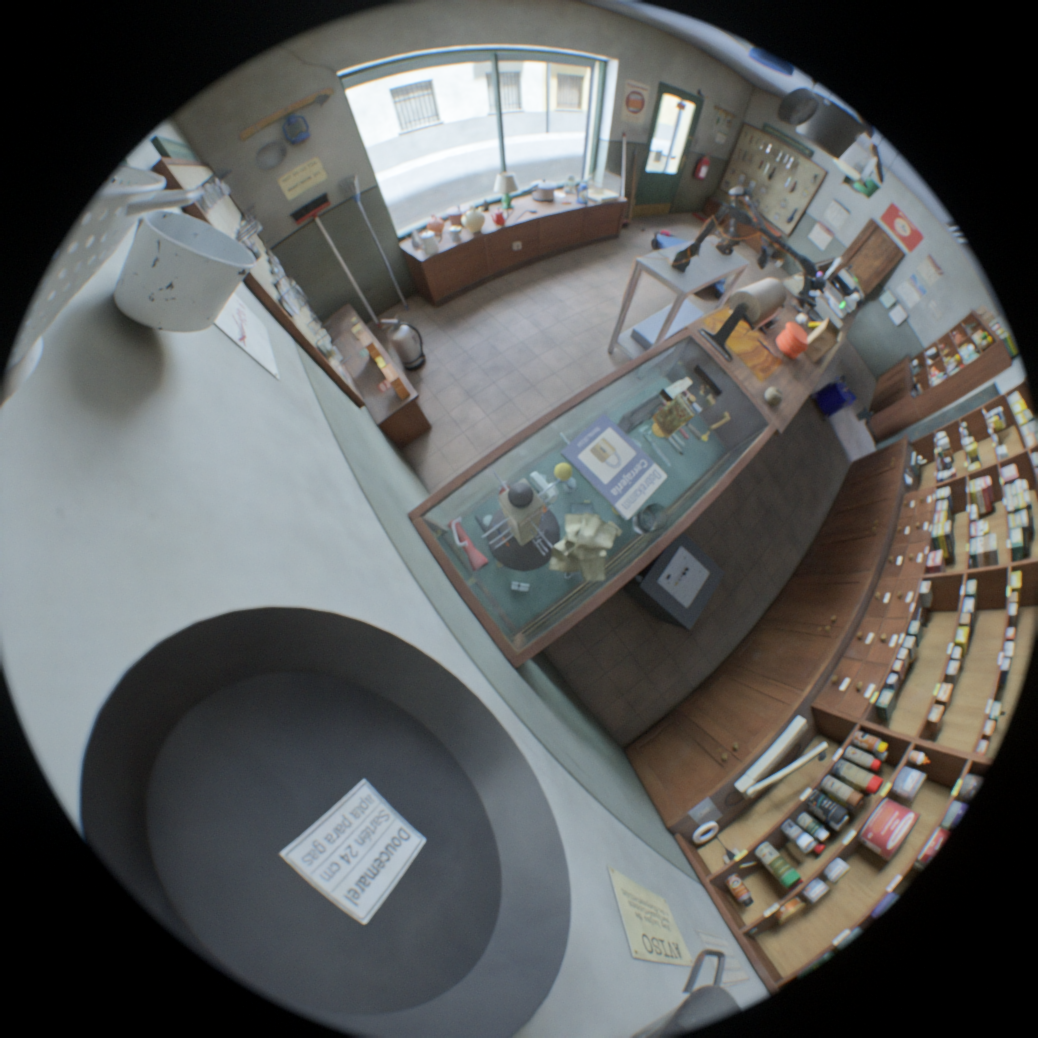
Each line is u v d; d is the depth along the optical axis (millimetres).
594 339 2064
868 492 1279
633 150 1369
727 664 1517
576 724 1006
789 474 1823
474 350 2083
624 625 1721
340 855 64
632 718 1613
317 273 1459
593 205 1767
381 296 2054
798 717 769
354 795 96
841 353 2052
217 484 205
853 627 820
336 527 430
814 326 1005
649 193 2081
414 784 128
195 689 64
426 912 59
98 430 61
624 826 492
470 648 643
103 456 67
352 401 1291
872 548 974
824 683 792
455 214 1585
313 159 609
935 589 420
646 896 231
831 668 801
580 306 2133
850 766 372
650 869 349
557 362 2034
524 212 1738
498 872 105
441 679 177
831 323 807
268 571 227
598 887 214
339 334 1745
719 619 1688
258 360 418
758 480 1828
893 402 1330
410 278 2063
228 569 176
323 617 129
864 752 372
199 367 219
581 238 2180
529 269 2245
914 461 885
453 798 138
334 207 1055
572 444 929
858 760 359
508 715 535
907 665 454
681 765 1074
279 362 548
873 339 1641
